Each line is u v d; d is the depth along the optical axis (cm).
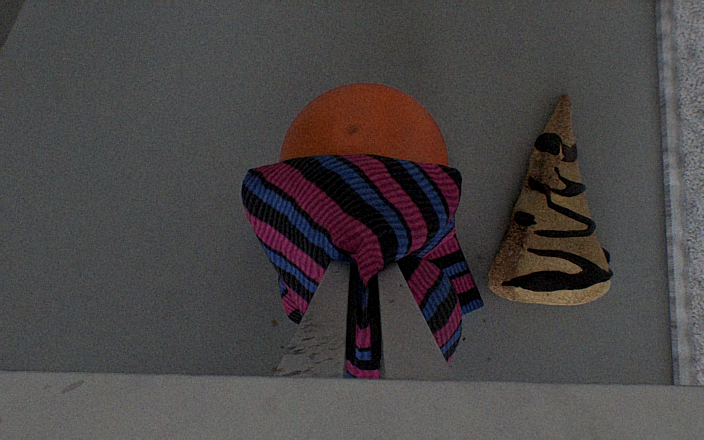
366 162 12.3
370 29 23.7
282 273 13.9
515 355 20.3
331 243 10.9
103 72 23.3
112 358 20.4
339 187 11.6
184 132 22.6
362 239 10.1
